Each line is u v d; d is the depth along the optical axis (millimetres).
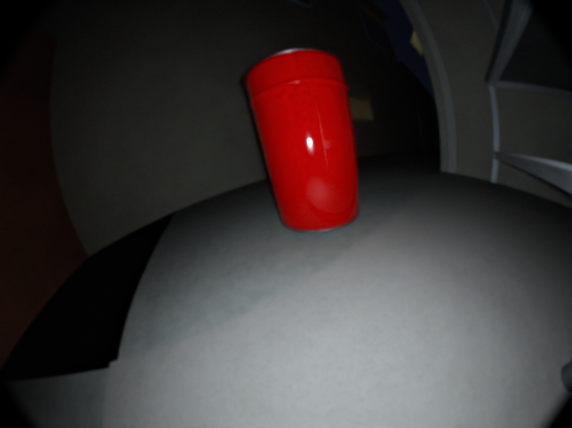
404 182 780
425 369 86
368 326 171
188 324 233
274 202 842
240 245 489
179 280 365
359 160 2088
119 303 273
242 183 1714
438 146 5783
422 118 4005
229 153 1537
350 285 247
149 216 1249
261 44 1170
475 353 60
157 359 139
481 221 255
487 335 65
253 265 384
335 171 361
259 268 369
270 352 166
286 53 222
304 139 326
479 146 502
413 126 3715
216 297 298
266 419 82
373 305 198
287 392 113
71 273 510
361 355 137
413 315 157
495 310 80
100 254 779
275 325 206
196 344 178
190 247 546
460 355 73
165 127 1086
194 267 416
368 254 305
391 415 58
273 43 1226
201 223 791
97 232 895
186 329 221
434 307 151
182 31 634
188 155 1316
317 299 237
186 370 134
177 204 1394
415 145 3998
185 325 230
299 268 344
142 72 670
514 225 163
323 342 168
